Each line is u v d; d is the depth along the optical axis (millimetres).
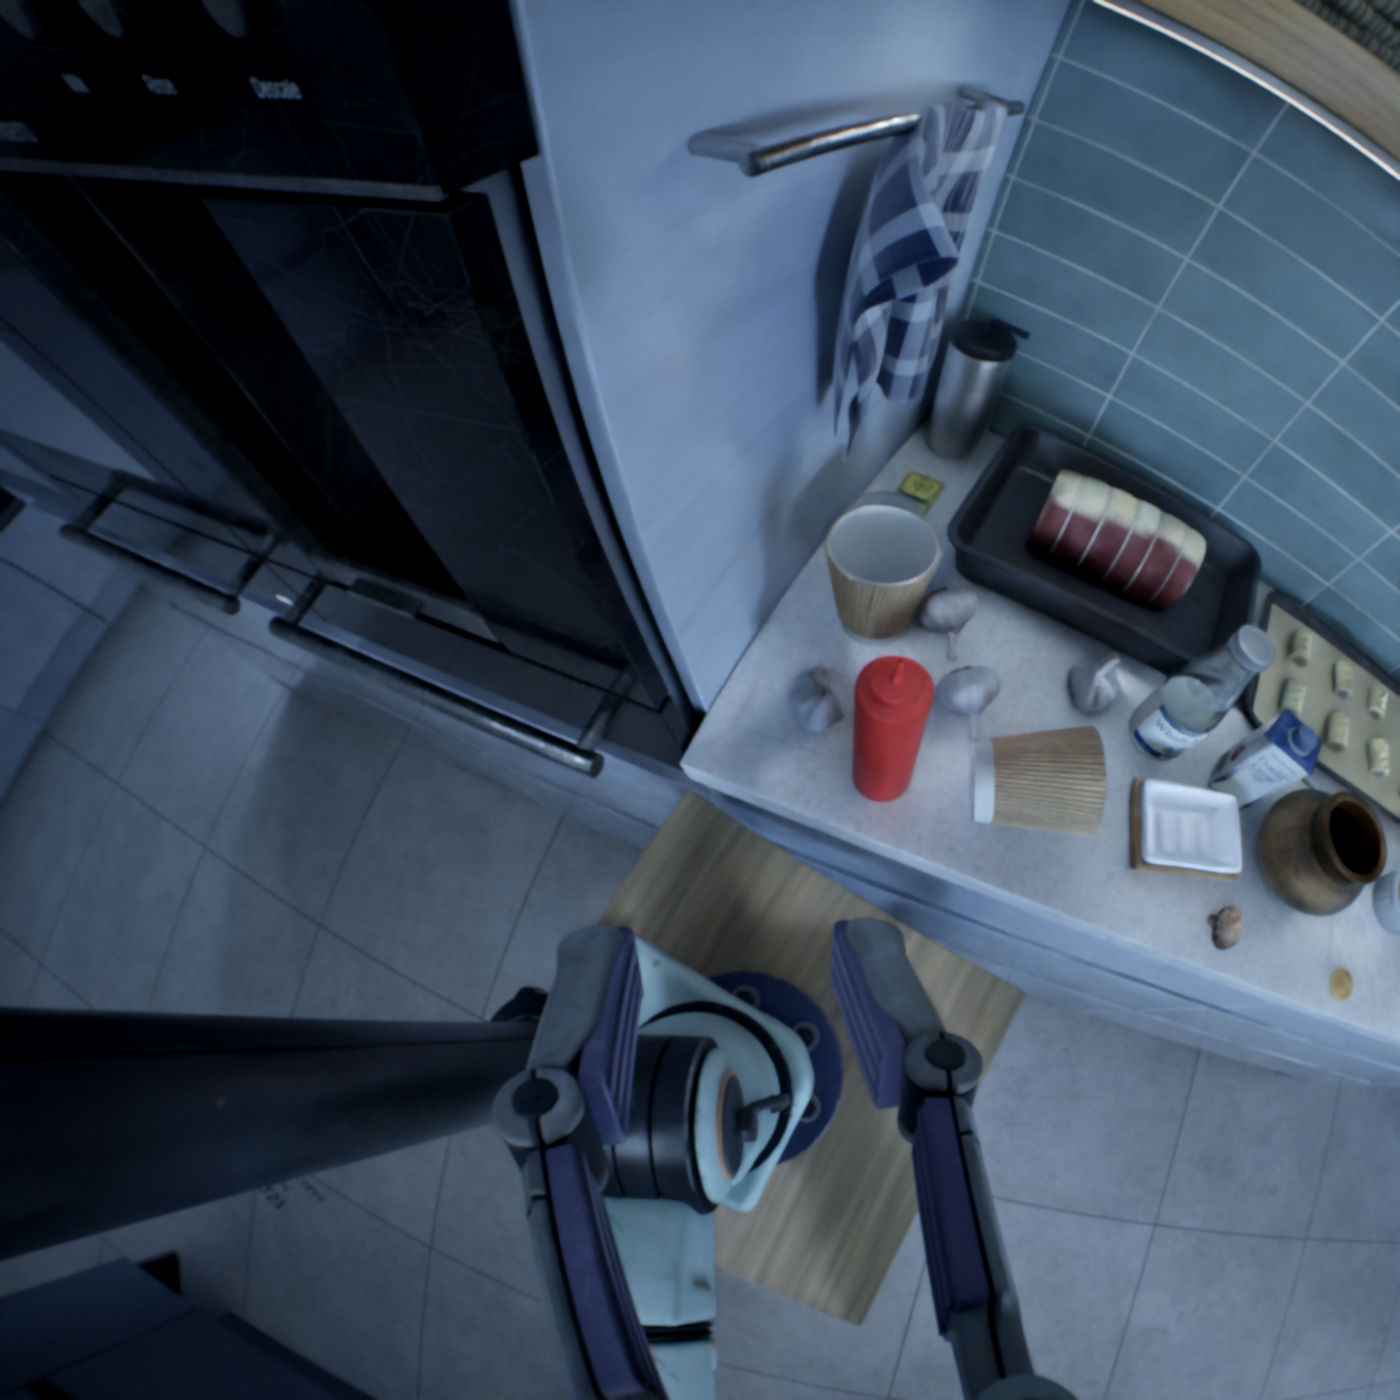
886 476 565
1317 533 668
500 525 183
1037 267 417
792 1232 444
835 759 492
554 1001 64
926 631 550
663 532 266
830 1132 479
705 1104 192
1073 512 549
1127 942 586
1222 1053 1460
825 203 188
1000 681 523
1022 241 390
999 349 464
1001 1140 1354
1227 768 618
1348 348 428
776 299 220
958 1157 69
